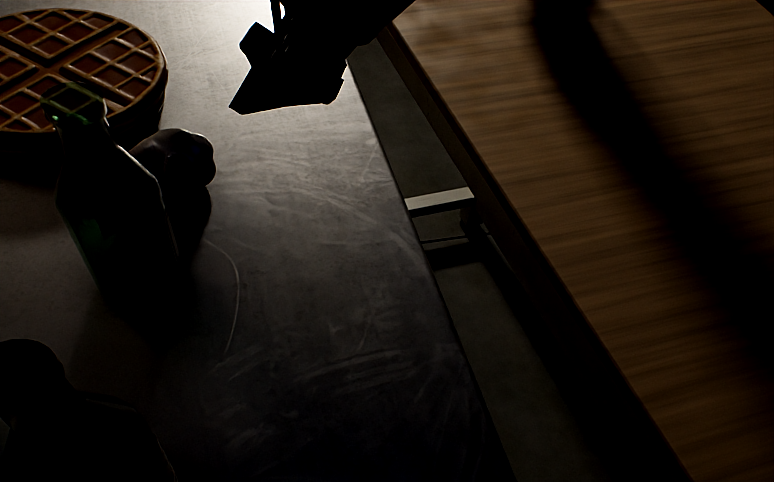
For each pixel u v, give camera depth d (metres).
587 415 1.453
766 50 0.769
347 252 0.583
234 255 0.572
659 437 0.500
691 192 0.636
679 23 0.785
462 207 1.612
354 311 0.551
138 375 0.506
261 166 0.630
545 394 1.473
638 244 0.596
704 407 0.513
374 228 0.600
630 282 0.572
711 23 0.790
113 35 0.664
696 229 0.611
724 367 0.533
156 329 0.528
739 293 0.575
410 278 0.573
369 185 0.628
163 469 0.381
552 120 0.676
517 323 1.568
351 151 0.650
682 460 0.488
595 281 0.570
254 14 0.754
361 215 0.607
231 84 0.689
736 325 0.556
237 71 0.700
